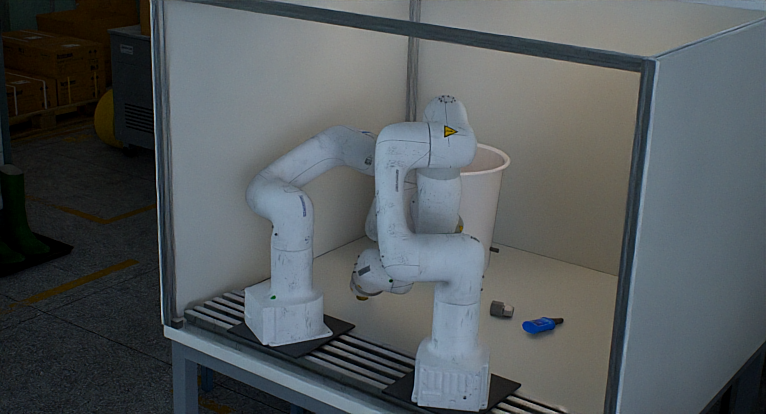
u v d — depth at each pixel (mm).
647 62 1413
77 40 7049
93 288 4445
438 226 1968
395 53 2627
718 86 1615
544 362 2059
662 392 1713
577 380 1993
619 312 1528
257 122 2266
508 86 2541
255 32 2201
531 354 2089
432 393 1779
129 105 6074
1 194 4778
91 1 8035
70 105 6856
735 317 1980
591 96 2417
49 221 5190
